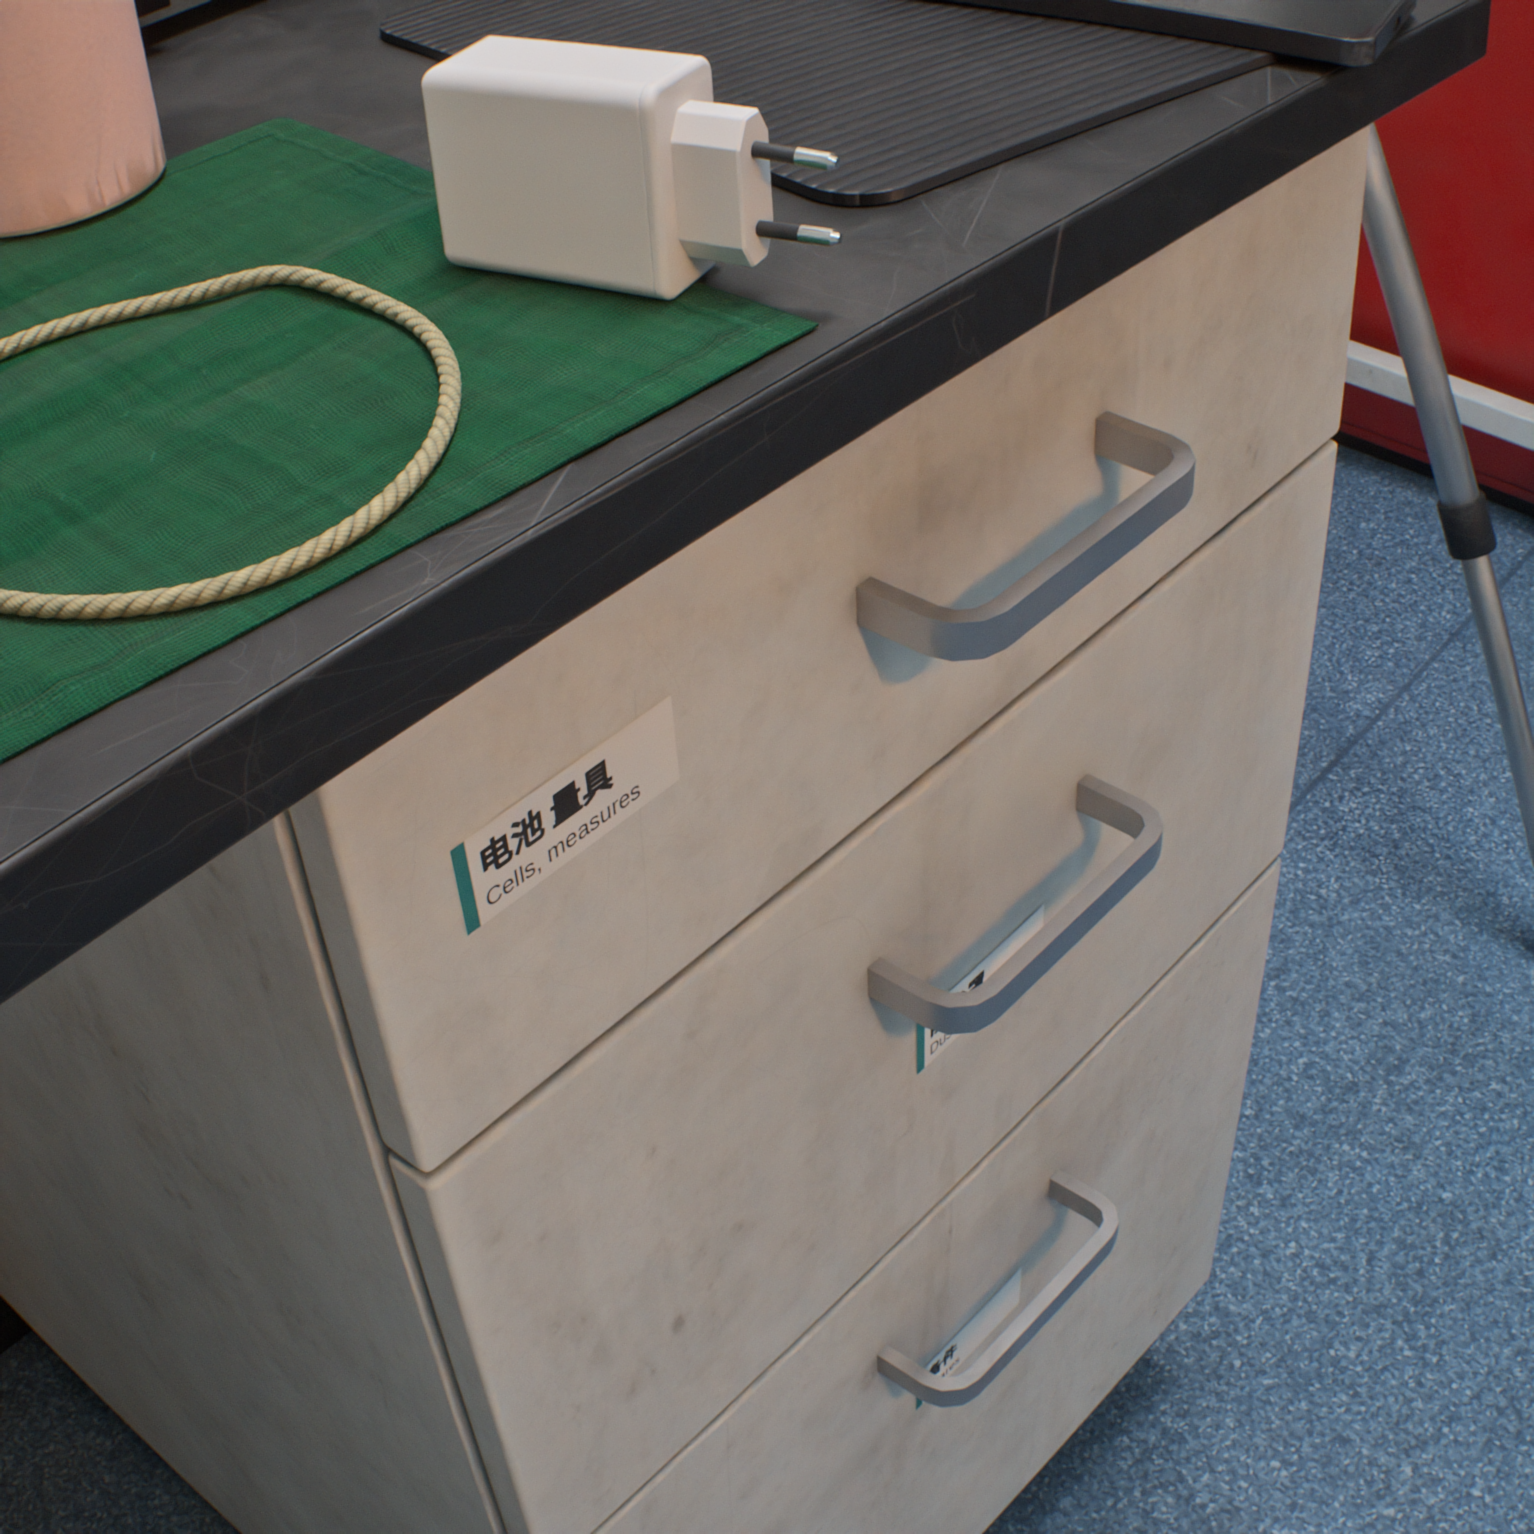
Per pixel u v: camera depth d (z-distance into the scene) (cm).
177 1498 108.2
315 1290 59.9
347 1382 63.6
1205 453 64.8
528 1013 48.5
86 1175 73.8
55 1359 115.8
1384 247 113.9
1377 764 153.5
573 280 43.6
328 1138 50.9
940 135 49.5
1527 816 129.2
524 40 42.8
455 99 41.9
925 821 60.0
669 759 48.7
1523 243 164.0
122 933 53.9
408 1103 46.4
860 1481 79.0
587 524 37.6
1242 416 65.9
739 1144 59.3
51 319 44.9
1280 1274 117.4
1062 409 56.5
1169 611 67.4
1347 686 161.2
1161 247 50.0
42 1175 80.0
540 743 44.8
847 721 54.4
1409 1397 109.8
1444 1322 113.6
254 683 33.4
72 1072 66.4
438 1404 57.7
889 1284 72.5
